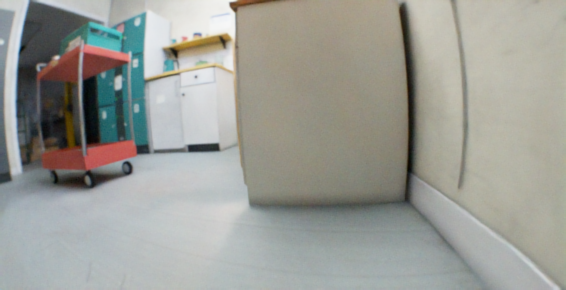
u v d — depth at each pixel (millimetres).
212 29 2504
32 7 1563
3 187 872
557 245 133
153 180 1168
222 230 602
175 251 484
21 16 1055
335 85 682
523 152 223
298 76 692
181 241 534
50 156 980
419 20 526
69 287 276
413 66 631
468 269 324
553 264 131
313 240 534
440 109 496
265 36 682
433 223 516
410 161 721
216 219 674
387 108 671
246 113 735
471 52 330
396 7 604
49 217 570
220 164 1556
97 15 2385
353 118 692
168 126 2256
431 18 457
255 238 557
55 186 1006
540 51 157
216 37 2376
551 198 160
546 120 170
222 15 2457
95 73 1262
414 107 663
